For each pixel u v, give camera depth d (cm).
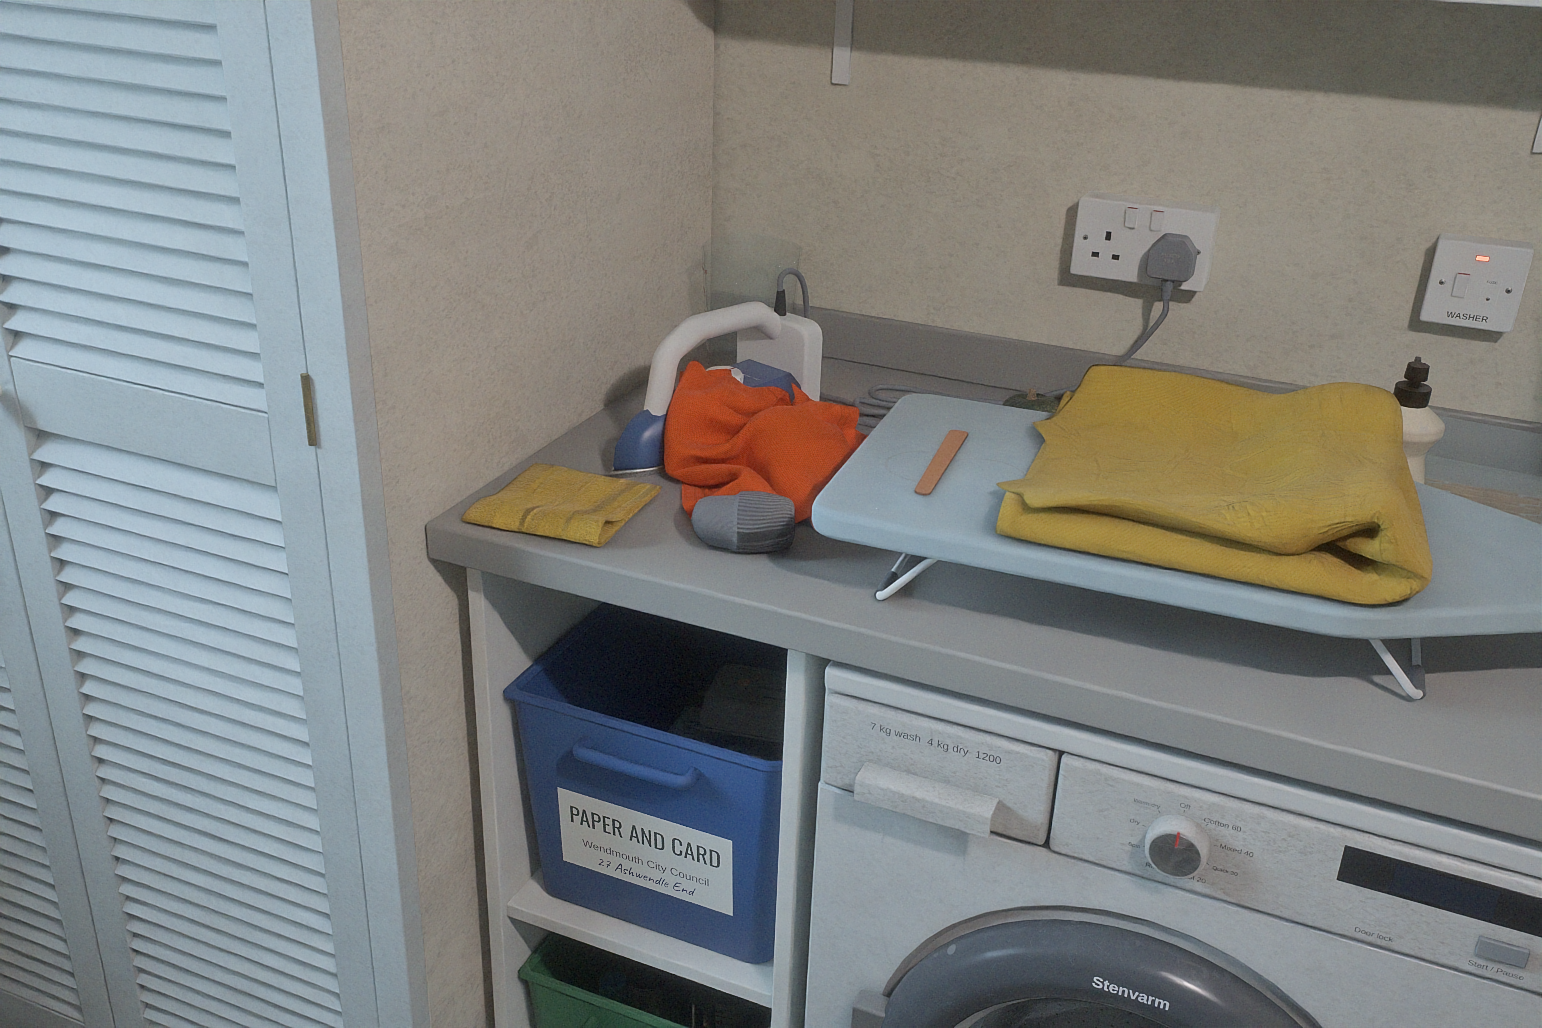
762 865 143.8
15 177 130.3
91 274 131.5
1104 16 154.0
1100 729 117.6
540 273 146.6
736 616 125.6
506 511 135.8
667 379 146.3
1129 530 112.0
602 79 150.1
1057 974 121.9
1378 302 154.0
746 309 152.7
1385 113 146.8
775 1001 146.2
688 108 169.1
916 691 122.2
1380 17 143.8
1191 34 151.2
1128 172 159.2
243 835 154.5
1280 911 115.8
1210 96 152.8
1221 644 120.6
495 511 135.9
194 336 128.4
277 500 133.5
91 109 122.7
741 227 180.7
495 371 142.6
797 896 140.9
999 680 117.3
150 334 132.1
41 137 128.3
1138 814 117.6
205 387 130.8
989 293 170.9
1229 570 109.2
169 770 155.3
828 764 128.6
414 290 128.0
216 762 151.9
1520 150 143.4
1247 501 109.5
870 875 132.1
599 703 166.6
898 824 128.5
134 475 139.1
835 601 125.1
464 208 132.4
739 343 162.0
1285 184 153.2
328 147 114.1
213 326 128.0
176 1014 172.3
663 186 167.3
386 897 147.4
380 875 146.4
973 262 170.3
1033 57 158.5
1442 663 119.0
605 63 150.0
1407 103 145.7
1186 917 120.1
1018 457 130.6
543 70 139.7
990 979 125.1
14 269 134.5
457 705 148.9
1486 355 151.8
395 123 121.0
